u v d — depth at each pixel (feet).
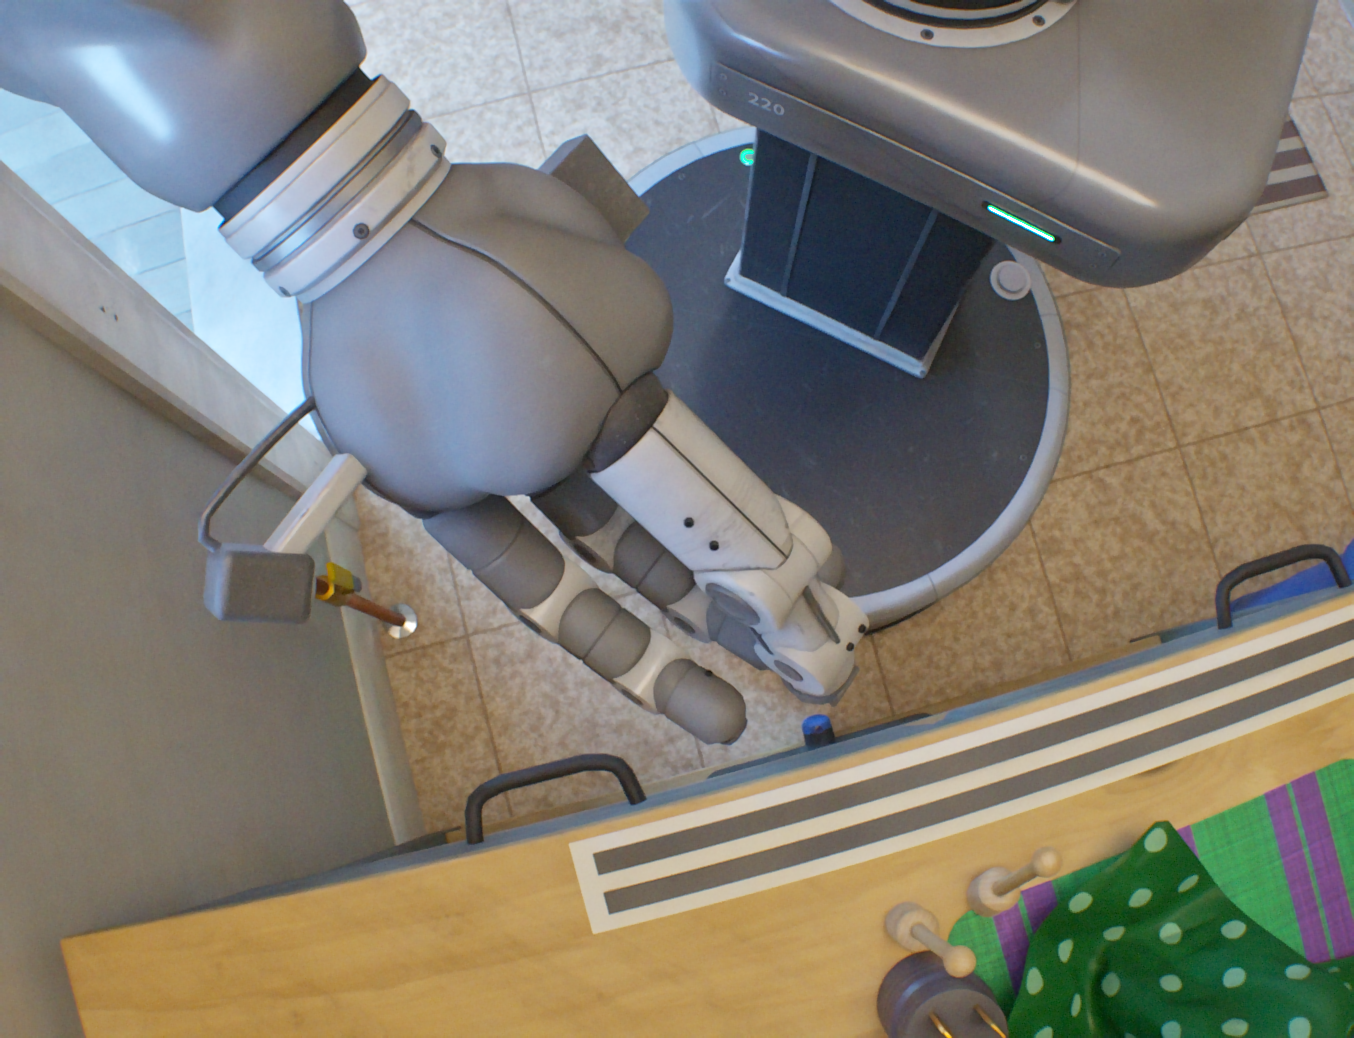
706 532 0.959
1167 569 4.777
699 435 0.951
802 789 1.698
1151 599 4.751
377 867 1.970
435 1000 1.631
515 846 1.680
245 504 3.469
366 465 0.929
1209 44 1.491
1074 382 4.927
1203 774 1.712
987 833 1.693
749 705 4.644
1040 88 1.466
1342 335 5.007
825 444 3.961
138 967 1.625
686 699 1.185
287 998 1.624
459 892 1.663
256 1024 1.615
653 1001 1.638
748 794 1.699
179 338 3.061
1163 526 4.812
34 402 2.161
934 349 4.009
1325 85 5.280
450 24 5.222
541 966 1.645
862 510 3.920
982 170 1.502
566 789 4.568
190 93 0.740
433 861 1.708
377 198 0.840
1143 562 4.781
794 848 1.666
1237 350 4.976
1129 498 4.833
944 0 1.489
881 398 3.995
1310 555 2.140
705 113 5.140
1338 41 5.342
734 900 1.669
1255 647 1.748
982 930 1.660
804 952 1.656
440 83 5.156
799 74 1.501
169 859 2.273
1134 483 4.846
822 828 1.688
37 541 2.055
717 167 4.153
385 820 4.124
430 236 0.862
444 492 0.945
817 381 4.003
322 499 0.913
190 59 0.727
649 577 1.229
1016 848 1.689
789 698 4.652
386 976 1.636
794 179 3.166
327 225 0.840
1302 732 1.726
